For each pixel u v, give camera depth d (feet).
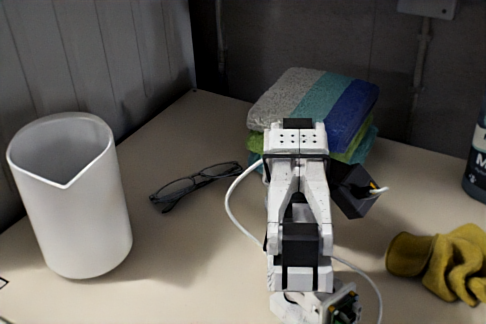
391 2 2.825
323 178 1.623
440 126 3.053
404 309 2.020
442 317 1.987
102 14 2.644
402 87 3.043
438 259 2.024
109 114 2.871
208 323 2.004
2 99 2.289
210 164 2.755
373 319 1.990
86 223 1.993
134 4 2.813
